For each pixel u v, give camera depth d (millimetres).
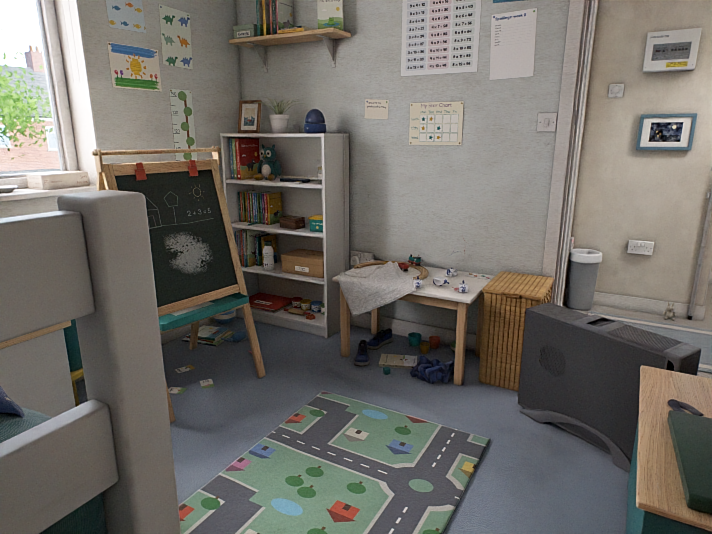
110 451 396
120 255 368
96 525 424
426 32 2608
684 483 1074
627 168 3347
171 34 2758
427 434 2053
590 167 3453
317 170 3101
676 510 1026
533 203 2540
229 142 3118
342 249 3050
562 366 2217
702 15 2986
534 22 2354
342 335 2751
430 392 2403
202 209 2365
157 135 2760
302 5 2923
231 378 2542
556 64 2350
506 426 2126
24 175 2367
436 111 2672
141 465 409
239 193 3244
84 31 2346
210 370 2628
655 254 3380
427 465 1867
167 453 432
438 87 2643
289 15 2926
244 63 3216
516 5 2377
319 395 2356
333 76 2928
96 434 383
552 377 2086
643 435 1277
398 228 2943
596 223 3513
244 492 1728
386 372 2573
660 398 1454
